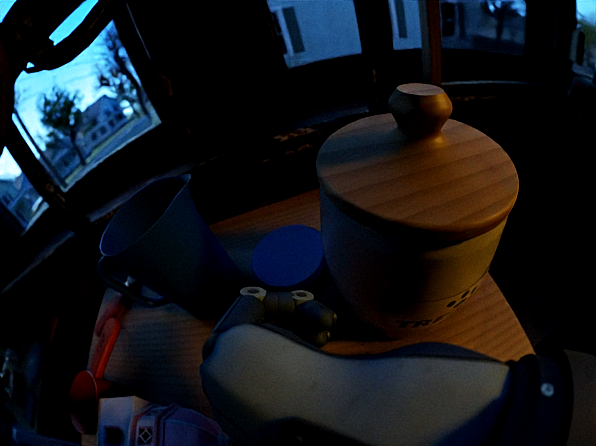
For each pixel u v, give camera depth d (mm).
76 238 327
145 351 229
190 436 108
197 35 217
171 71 243
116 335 199
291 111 377
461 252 83
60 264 400
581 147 245
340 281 145
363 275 118
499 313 166
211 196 398
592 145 206
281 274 245
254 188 407
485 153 93
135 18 166
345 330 206
